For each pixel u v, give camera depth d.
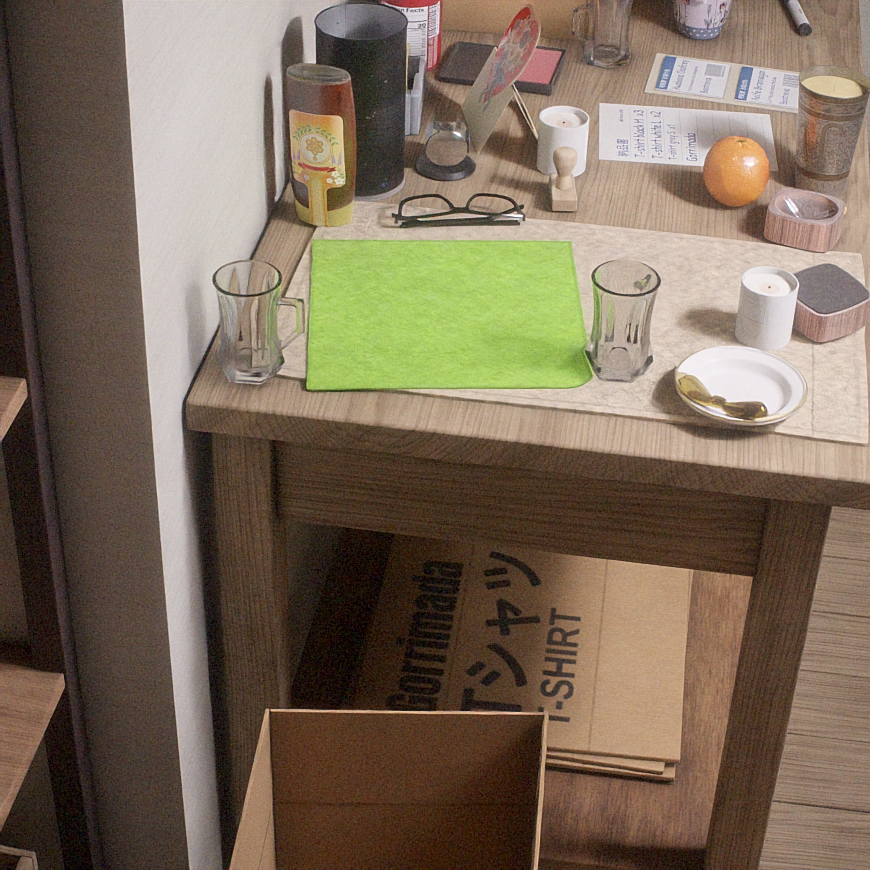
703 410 1.801
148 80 1.597
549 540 1.922
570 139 2.178
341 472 1.916
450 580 2.548
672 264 2.052
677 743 2.312
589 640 2.459
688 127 2.319
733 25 2.568
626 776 2.310
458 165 2.206
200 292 1.866
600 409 1.835
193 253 1.820
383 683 2.388
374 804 1.947
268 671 2.076
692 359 1.873
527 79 2.383
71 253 1.649
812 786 2.557
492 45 2.474
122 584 1.870
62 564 1.852
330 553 2.818
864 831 2.492
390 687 2.382
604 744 2.309
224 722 2.212
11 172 1.579
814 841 2.477
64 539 1.848
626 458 1.791
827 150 2.143
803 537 1.848
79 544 1.849
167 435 1.806
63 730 1.955
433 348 1.909
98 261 1.649
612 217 2.138
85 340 1.702
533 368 1.884
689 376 1.823
